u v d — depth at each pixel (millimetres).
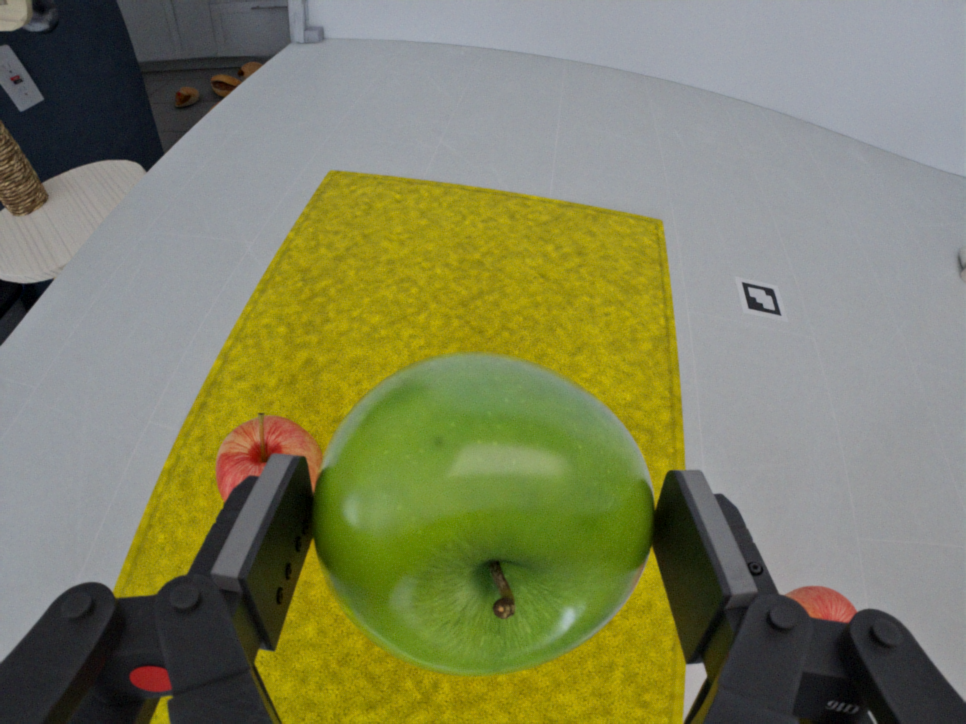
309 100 719
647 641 312
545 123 710
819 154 782
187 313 452
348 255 506
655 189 630
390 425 98
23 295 1228
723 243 577
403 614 92
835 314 525
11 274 582
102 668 64
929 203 750
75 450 355
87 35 1050
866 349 497
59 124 1040
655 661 303
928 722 55
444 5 829
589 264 525
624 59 863
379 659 294
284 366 421
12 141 606
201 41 2345
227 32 2304
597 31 830
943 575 343
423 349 443
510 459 91
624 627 317
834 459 410
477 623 99
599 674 297
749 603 80
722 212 617
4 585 284
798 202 663
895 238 651
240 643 65
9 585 285
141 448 366
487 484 89
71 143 1093
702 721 54
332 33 889
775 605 73
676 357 460
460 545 90
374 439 97
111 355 416
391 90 747
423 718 274
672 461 396
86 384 394
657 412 423
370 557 90
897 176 795
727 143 743
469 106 726
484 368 109
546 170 632
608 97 792
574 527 93
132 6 2186
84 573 299
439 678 291
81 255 493
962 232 704
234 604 77
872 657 63
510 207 572
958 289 596
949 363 500
